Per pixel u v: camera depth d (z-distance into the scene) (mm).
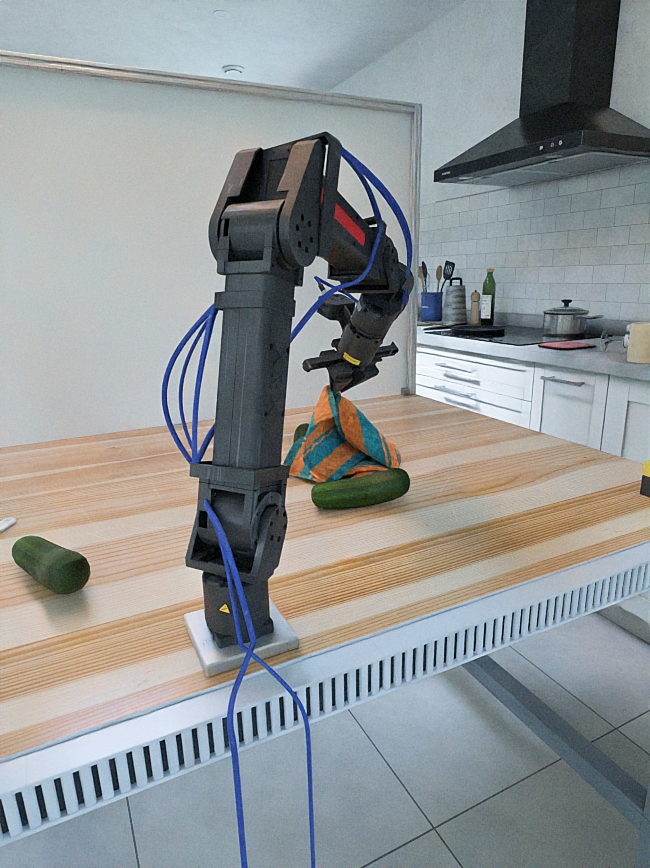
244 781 1356
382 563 670
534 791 1312
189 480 958
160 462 1055
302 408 1450
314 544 721
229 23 3002
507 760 1396
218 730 453
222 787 1342
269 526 496
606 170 2266
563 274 2523
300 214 483
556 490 877
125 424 1274
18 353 1146
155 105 1146
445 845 1194
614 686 1633
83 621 571
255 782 1353
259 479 491
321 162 507
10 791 387
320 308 860
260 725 470
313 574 649
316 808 1283
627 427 1702
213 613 506
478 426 1244
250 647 487
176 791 1334
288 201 475
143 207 1182
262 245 482
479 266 2994
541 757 1403
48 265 1131
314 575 647
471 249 3030
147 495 897
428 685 1655
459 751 1426
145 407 1285
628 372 1643
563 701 1582
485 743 1448
